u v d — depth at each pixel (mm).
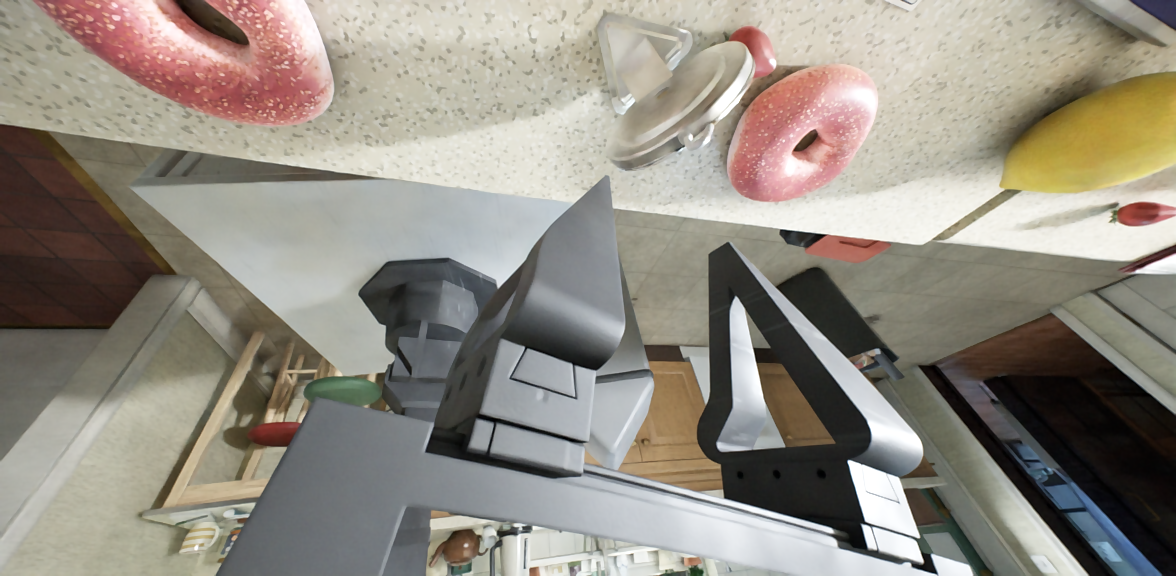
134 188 402
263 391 2149
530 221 497
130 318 1394
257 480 1539
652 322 2291
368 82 199
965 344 3121
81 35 153
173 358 1498
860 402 95
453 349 550
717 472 2031
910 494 2366
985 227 362
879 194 310
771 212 312
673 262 1841
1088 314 2586
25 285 1491
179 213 430
